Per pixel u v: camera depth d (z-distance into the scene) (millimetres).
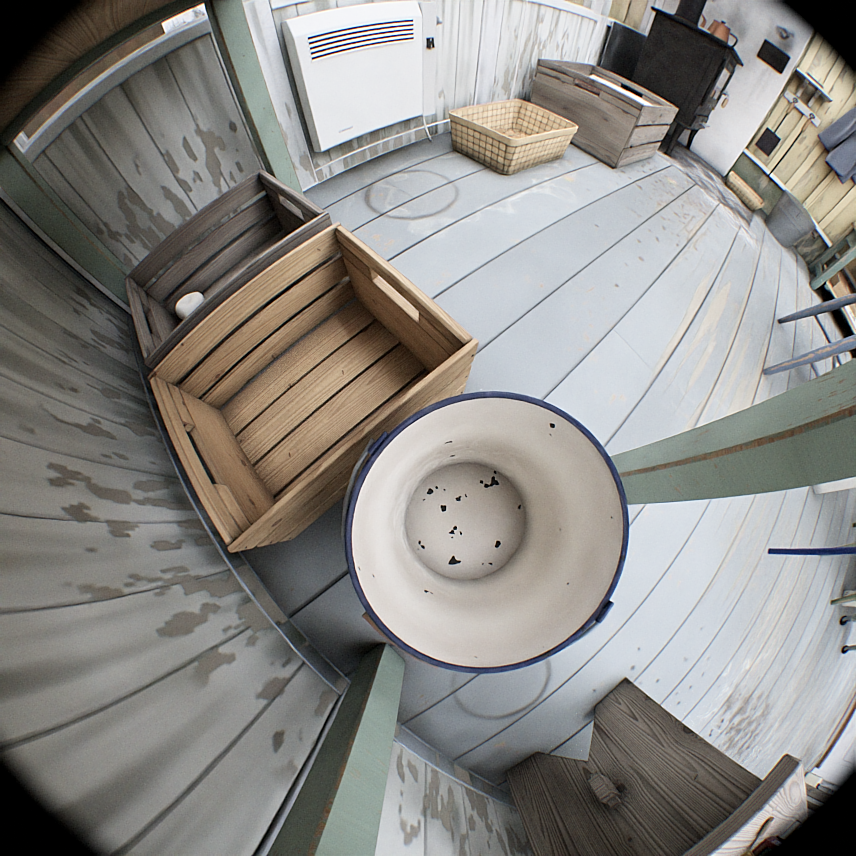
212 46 193
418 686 420
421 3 274
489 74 629
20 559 89
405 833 153
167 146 334
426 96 580
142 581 237
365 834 84
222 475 379
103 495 254
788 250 811
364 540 290
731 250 719
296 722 257
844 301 317
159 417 502
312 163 650
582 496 329
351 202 690
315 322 565
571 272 632
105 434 316
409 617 283
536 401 286
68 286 321
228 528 305
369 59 393
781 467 126
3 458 109
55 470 187
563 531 367
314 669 384
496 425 354
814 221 587
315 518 473
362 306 590
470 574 465
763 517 481
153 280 570
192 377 422
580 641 438
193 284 570
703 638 416
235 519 333
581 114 681
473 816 231
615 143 690
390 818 172
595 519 306
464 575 464
